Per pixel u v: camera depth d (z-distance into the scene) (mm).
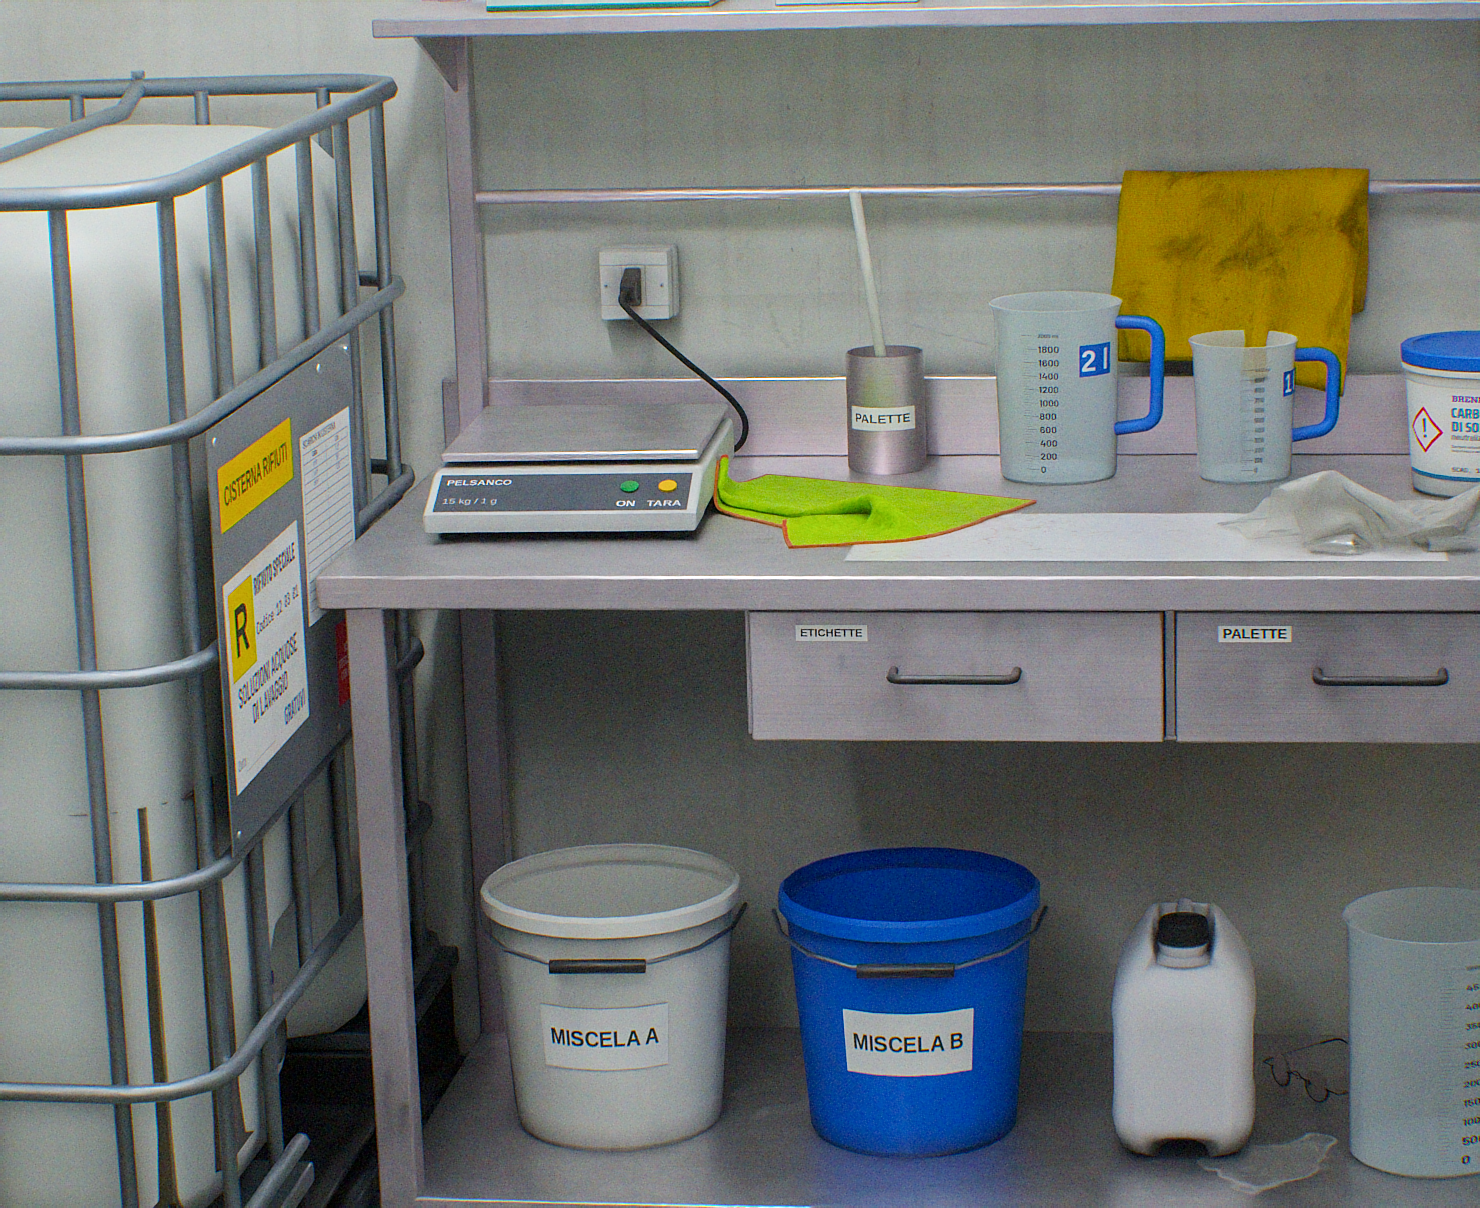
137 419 3500
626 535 3991
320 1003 4228
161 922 3595
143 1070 3614
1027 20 3977
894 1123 4078
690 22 4026
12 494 3480
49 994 3587
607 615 4478
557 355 4416
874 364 4223
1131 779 4435
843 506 3989
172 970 3614
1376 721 3758
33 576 3497
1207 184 4203
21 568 3495
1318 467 4219
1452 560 3760
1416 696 3746
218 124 4410
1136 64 4249
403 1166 4018
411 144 4384
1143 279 4224
